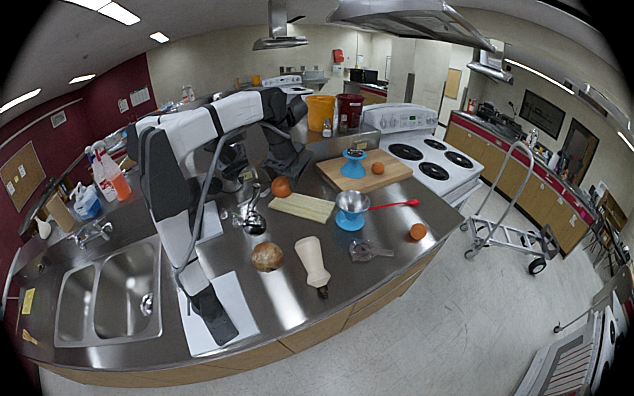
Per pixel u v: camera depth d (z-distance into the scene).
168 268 0.544
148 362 0.292
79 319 0.356
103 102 2.679
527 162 1.652
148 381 0.463
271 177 0.537
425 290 1.356
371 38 5.234
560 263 1.160
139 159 0.215
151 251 0.650
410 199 0.805
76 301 0.394
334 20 0.916
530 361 0.566
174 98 3.999
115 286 0.540
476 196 2.257
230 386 0.833
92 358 0.200
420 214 0.735
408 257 0.588
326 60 5.331
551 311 0.799
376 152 1.042
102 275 0.478
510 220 1.867
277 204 0.773
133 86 3.054
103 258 0.523
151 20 1.247
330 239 0.655
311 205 0.771
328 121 0.879
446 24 0.573
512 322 0.935
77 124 2.103
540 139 2.741
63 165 1.715
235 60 4.195
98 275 0.455
